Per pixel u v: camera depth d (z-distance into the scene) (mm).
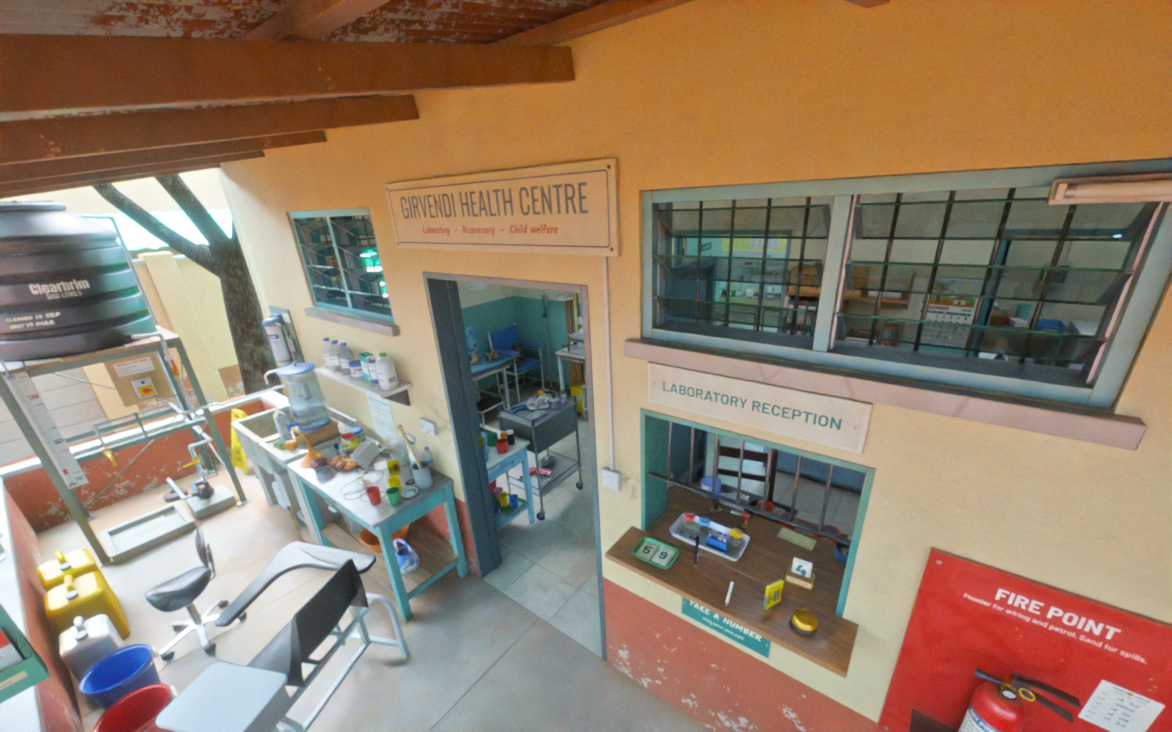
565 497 3934
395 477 2767
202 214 4799
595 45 1394
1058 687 1200
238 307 5399
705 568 1765
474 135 1813
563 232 1679
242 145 2183
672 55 1271
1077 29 837
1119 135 849
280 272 3453
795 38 1092
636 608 2201
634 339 1651
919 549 1314
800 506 3678
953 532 1245
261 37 906
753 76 1171
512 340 5957
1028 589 1166
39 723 1776
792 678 1760
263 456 3493
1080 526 1076
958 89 956
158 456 4343
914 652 1407
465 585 3071
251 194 3296
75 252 3053
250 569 3303
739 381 1461
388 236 2416
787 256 3833
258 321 5569
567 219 1648
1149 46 797
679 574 1743
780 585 1569
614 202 1510
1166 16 777
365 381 2858
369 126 2200
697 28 1211
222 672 1866
